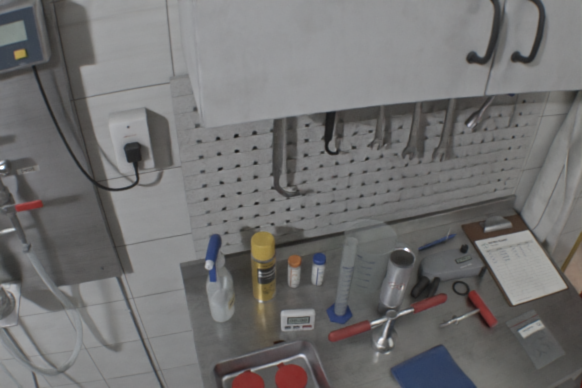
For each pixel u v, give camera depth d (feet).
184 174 3.236
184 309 4.331
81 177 2.987
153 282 3.980
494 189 4.516
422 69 2.134
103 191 3.237
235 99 1.974
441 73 2.178
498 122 3.774
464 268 3.932
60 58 2.431
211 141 3.128
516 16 2.060
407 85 2.172
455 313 3.734
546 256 4.170
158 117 3.000
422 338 3.559
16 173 2.800
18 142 2.668
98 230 3.314
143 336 4.436
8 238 3.102
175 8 2.563
